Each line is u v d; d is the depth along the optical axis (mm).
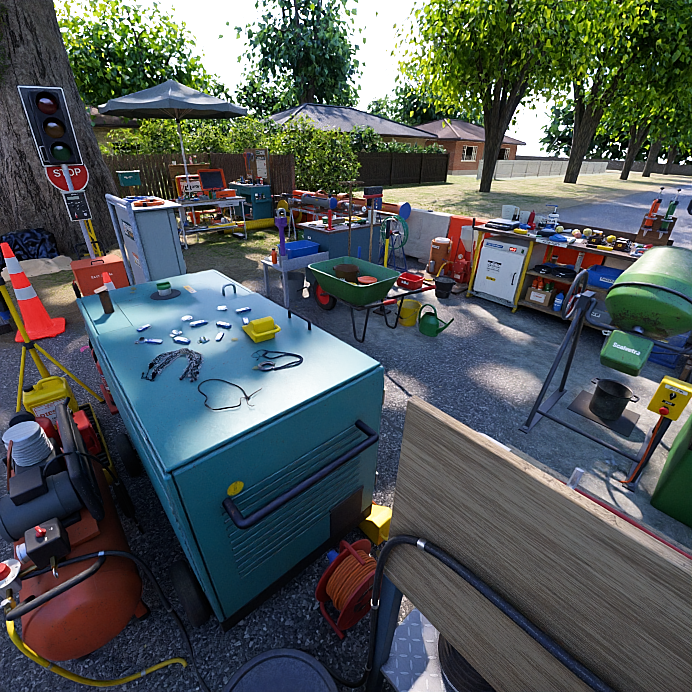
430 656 1000
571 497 367
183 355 1191
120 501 1619
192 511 853
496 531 462
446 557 540
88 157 6003
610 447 1978
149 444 853
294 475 1074
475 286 4271
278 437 958
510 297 3979
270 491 1026
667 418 1788
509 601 485
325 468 1006
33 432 1230
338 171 8144
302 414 987
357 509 1448
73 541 1111
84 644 1029
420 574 642
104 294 1475
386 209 5346
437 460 506
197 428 884
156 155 9377
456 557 544
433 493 537
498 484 434
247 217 8383
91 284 3920
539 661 476
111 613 1061
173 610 1264
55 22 5248
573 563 386
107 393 2543
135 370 1107
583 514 359
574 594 397
